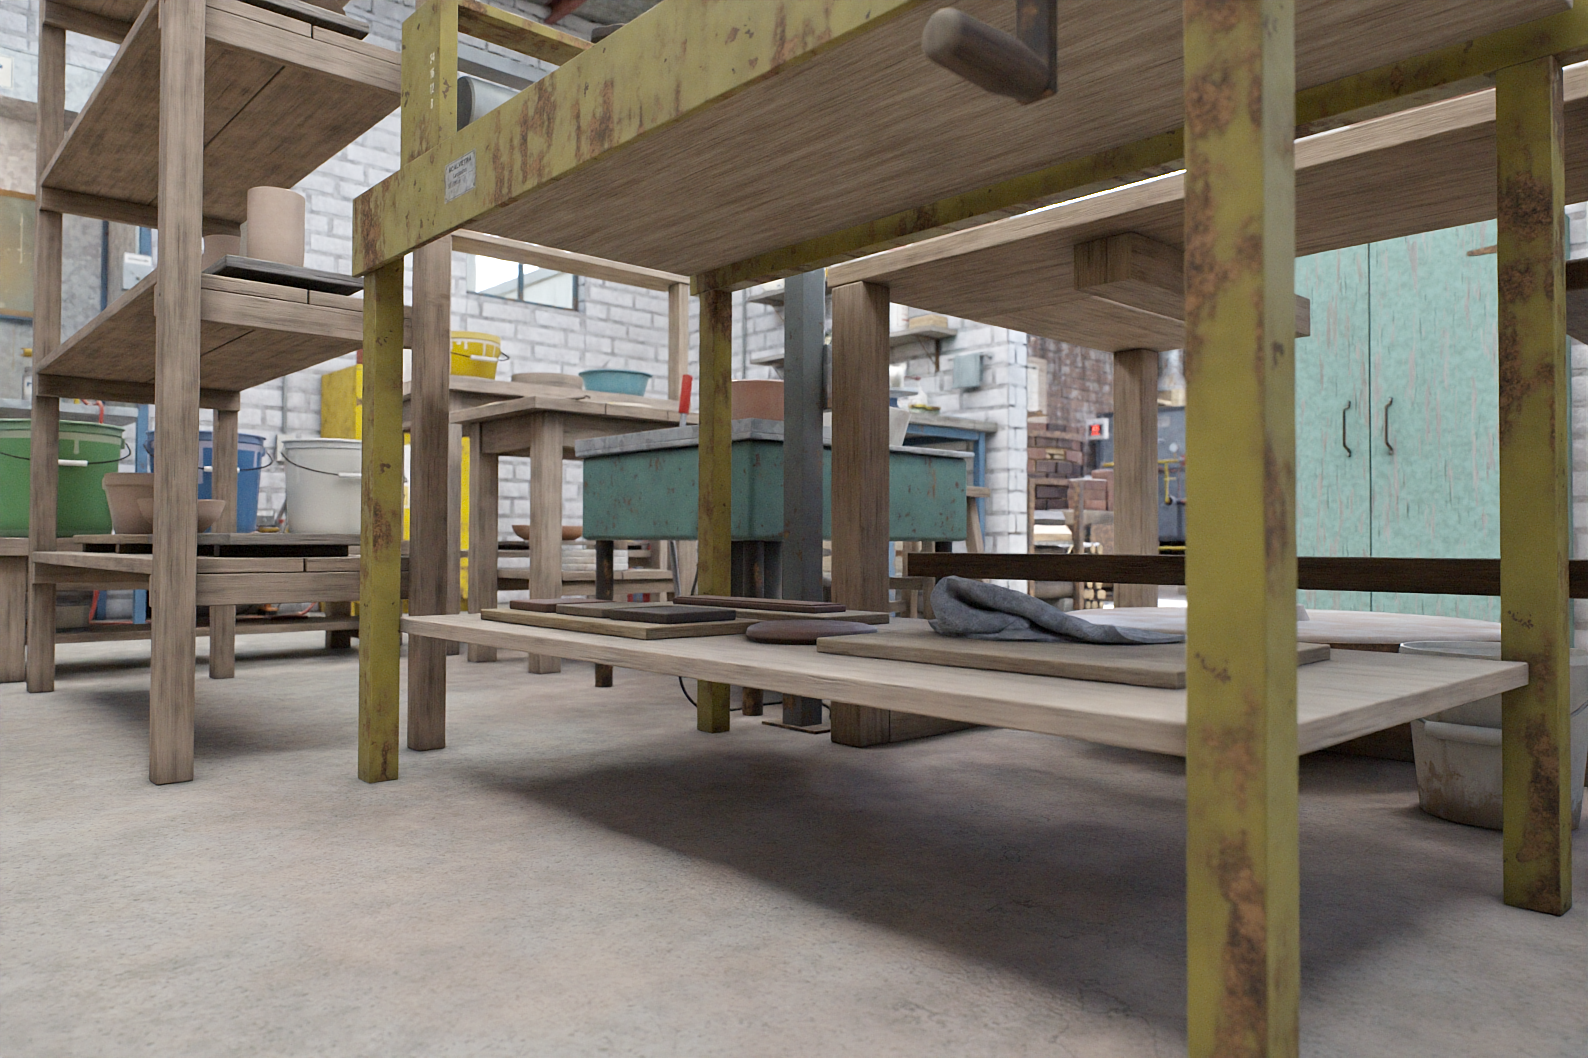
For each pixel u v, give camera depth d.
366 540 1.453
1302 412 3.301
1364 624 1.683
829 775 1.495
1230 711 0.562
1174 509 8.735
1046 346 8.939
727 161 1.308
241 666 2.774
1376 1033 0.710
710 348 1.843
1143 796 1.377
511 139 1.143
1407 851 1.134
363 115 1.894
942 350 4.947
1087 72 1.058
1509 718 0.965
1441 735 1.235
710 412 1.840
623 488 2.296
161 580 1.421
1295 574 0.574
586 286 5.969
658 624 1.177
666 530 2.177
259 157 2.103
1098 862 1.090
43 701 2.156
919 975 0.803
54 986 0.777
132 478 2.099
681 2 0.919
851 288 1.726
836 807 1.314
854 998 0.762
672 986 0.781
